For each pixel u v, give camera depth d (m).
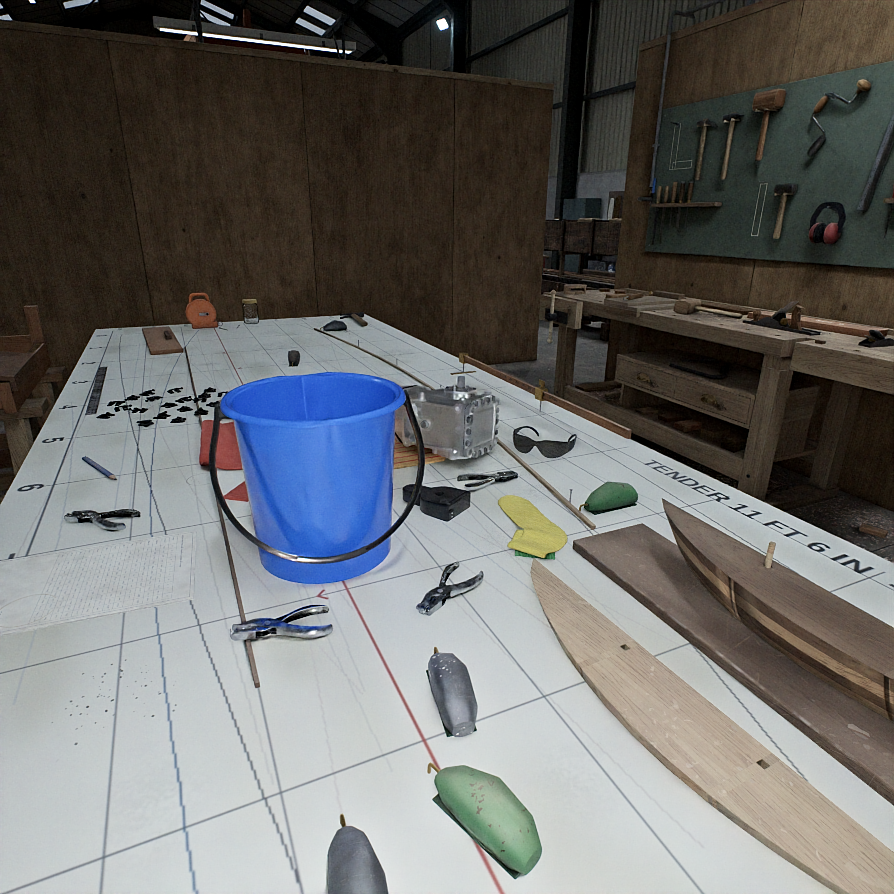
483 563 0.948
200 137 4.119
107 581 0.888
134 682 0.700
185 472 1.275
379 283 4.987
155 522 1.066
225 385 1.936
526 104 5.007
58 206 3.917
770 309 3.308
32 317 2.894
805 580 0.740
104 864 0.503
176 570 0.917
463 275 5.281
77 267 4.071
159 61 3.887
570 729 0.641
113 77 3.816
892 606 0.851
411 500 0.902
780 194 3.108
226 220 4.355
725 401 2.793
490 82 4.819
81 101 3.789
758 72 3.175
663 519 1.093
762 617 0.713
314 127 4.395
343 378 1.009
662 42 3.714
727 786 0.556
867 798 0.567
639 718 0.631
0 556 0.955
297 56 4.198
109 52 3.767
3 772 0.585
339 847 0.482
